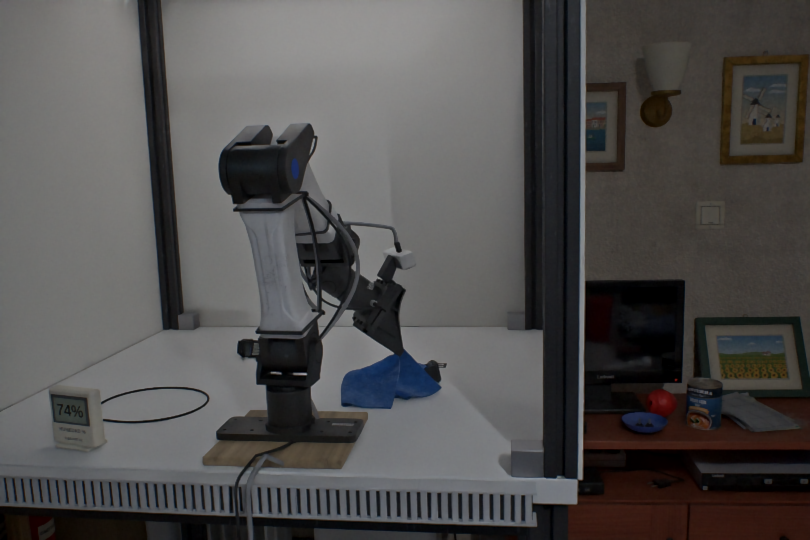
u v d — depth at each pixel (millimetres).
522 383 1276
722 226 2141
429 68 1652
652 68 1964
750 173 2118
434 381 1244
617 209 2171
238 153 913
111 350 1554
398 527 935
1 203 1212
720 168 2124
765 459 1953
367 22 1653
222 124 1733
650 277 2193
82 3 1451
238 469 945
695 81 2094
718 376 2119
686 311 2198
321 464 937
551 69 814
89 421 1012
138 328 1671
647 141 2133
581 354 859
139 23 1680
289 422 1002
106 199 1539
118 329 1583
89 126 1476
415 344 1575
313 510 902
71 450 1024
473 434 1044
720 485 1879
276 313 984
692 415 1877
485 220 1689
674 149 2129
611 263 2198
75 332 1422
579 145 824
